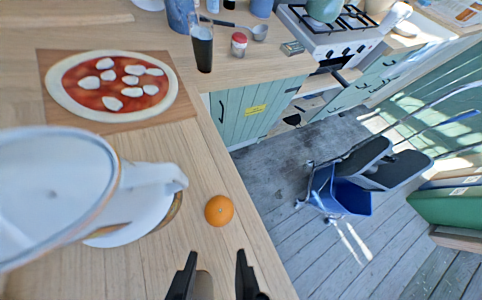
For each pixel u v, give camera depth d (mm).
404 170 830
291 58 619
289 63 599
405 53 1059
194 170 317
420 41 992
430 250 1333
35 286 211
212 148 351
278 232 1121
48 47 379
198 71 462
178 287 86
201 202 291
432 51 1195
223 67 498
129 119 316
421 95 1727
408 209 1479
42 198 90
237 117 758
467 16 1216
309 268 1062
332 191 1252
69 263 223
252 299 89
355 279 1100
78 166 102
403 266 1221
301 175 1396
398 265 1215
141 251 242
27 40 375
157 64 406
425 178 1718
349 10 854
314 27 737
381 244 1261
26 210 87
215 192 306
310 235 1164
